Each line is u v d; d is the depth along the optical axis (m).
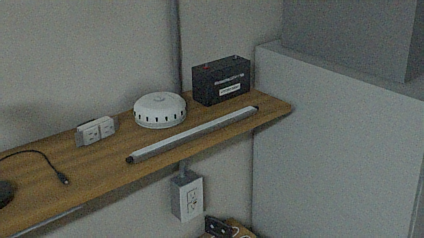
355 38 1.111
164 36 1.098
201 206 1.290
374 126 1.063
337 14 1.135
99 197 1.107
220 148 1.359
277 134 1.344
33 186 0.798
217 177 1.390
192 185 1.238
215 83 1.094
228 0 1.206
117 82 1.046
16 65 0.879
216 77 1.091
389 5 1.018
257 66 1.334
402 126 1.004
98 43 0.984
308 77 1.186
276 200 1.431
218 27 1.210
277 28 1.376
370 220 1.148
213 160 1.354
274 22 1.359
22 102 0.908
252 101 1.136
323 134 1.198
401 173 1.039
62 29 0.920
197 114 1.067
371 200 1.129
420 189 1.036
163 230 1.295
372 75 1.092
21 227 0.717
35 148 0.920
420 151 0.985
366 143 1.094
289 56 1.226
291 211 1.387
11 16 0.846
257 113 1.072
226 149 1.380
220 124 0.998
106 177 0.824
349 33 1.121
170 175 1.250
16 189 0.789
